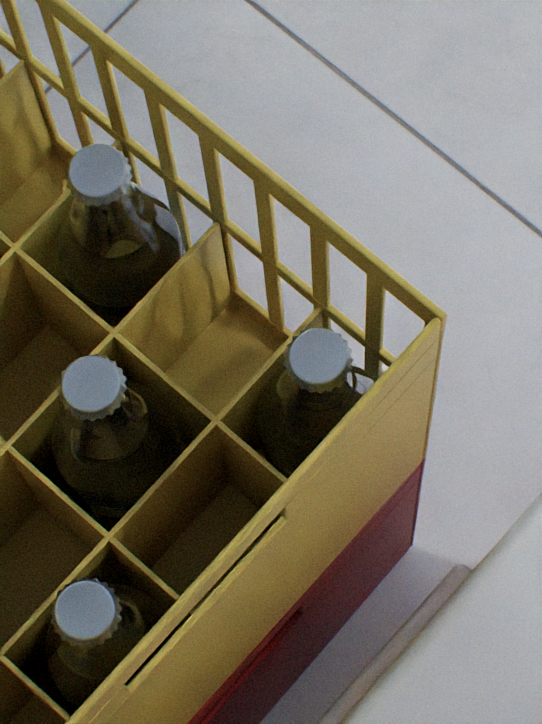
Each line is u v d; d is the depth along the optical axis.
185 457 1.015
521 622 1.038
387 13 1.490
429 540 1.381
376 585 1.359
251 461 1.028
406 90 1.473
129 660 0.862
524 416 1.402
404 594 1.371
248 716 1.274
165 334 1.102
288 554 0.989
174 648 0.917
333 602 1.242
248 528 0.876
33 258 1.075
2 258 1.047
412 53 1.481
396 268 1.435
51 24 0.985
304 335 0.940
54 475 1.114
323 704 1.352
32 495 1.106
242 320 1.159
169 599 1.016
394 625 1.365
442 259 1.436
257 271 1.438
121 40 1.491
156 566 1.121
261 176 0.928
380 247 1.440
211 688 1.080
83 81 1.483
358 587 1.291
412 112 1.468
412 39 1.484
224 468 1.099
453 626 1.038
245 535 0.876
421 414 1.023
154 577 0.999
